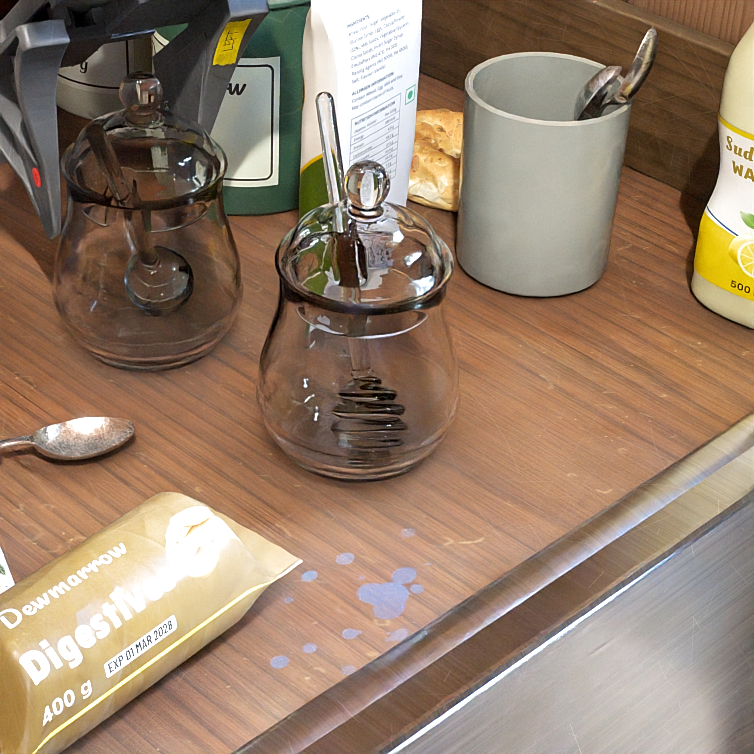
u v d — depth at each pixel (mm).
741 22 991
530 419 853
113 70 1065
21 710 628
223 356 886
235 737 678
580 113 887
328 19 806
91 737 675
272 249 972
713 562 805
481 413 856
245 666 709
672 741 842
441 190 1001
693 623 813
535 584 752
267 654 715
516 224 916
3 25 852
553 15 1062
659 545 777
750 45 862
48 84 805
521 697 727
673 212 1024
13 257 954
